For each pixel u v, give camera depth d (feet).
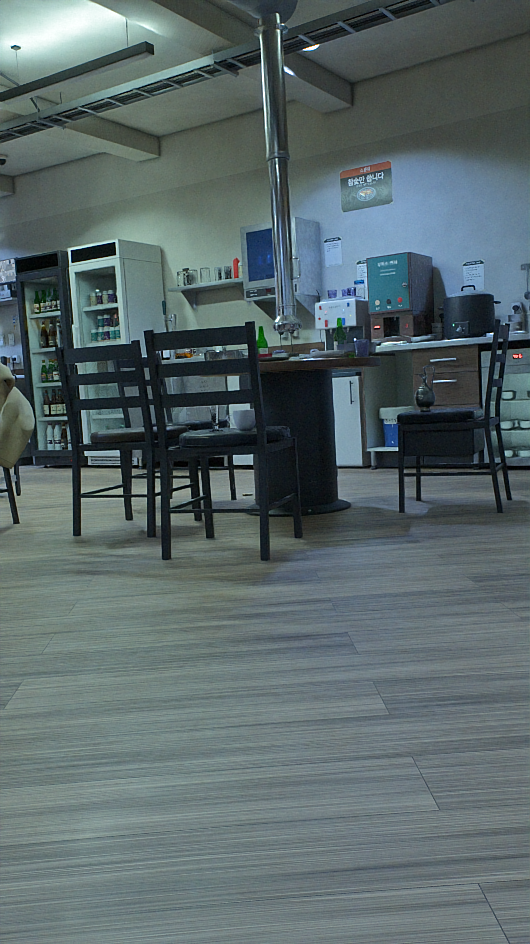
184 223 24.086
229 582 9.042
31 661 6.730
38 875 3.714
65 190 26.414
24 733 5.287
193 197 23.813
